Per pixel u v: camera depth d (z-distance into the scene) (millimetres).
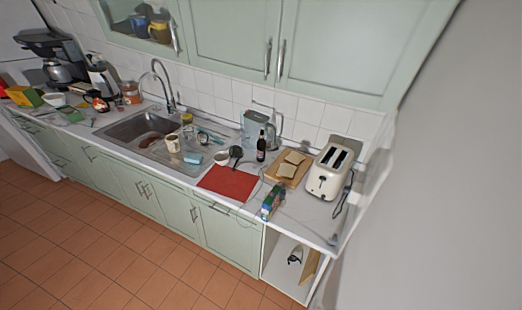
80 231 1969
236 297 1612
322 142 1359
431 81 559
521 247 171
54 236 1938
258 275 1536
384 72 756
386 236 428
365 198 747
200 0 914
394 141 676
